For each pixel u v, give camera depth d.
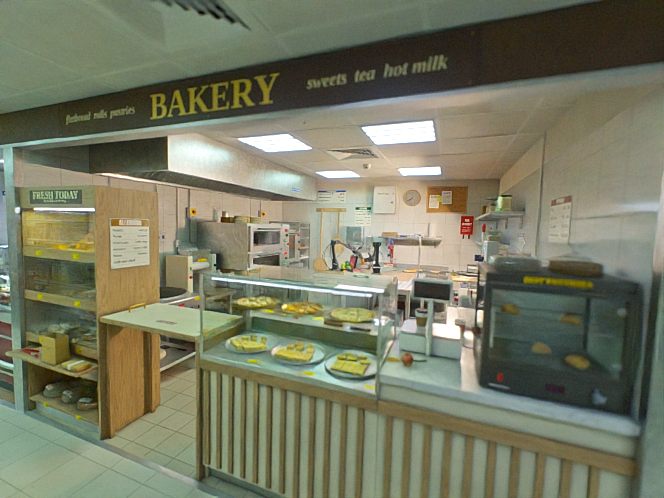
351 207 5.546
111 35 1.327
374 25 1.210
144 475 1.900
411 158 3.506
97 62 1.558
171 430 2.313
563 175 1.989
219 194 4.428
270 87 1.492
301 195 4.691
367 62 1.315
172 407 2.598
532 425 1.218
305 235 5.912
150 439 2.212
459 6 1.095
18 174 2.368
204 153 2.826
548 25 1.095
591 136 1.614
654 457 1.045
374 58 1.304
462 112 2.084
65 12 1.188
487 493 1.281
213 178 2.948
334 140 2.855
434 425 1.336
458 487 1.333
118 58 1.514
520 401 1.215
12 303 2.444
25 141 2.279
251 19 1.184
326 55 1.399
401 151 3.197
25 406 2.483
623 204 1.278
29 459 2.001
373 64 1.307
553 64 1.096
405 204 5.198
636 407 1.120
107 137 1.986
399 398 1.406
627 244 1.233
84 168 2.793
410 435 1.385
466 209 4.840
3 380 2.716
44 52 1.480
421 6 1.097
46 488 1.791
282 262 4.518
